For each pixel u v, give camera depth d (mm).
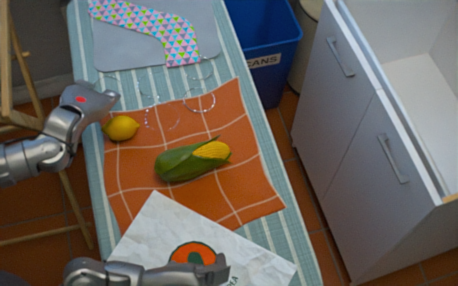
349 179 1412
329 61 1330
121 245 869
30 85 1352
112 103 911
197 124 990
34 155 739
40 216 1820
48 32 1776
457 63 1488
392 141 1097
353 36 1219
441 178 1004
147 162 950
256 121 996
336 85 1328
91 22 1124
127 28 1106
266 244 873
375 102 1130
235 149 964
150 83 1040
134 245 869
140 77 1047
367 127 1207
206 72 1054
